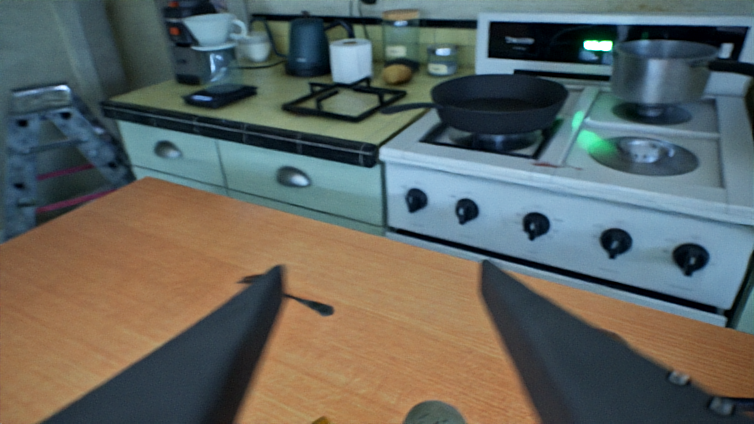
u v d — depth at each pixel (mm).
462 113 867
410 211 947
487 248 941
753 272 750
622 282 836
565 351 107
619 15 1114
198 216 889
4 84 2183
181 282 718
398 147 928
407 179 959
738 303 789
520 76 1034
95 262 776
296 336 608
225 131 1113
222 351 112
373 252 759
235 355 113
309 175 1093
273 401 525
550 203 834
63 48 2363
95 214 916
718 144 884
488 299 156
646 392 92
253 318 130
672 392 92
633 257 806
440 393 523
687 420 85
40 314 673
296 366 566
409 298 660
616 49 1017
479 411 501
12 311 682
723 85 1077
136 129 1338
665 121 1002
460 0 1363
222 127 1112
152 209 921
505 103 1022
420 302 652
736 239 718
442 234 979
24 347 618
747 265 729
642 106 1046
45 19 2272
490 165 839
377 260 740
